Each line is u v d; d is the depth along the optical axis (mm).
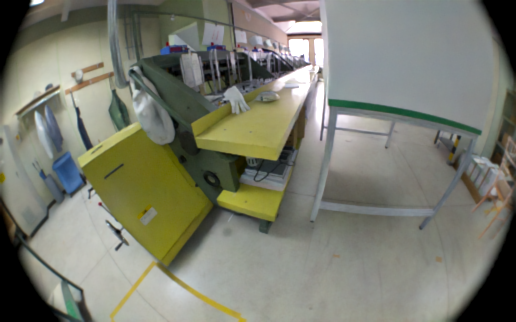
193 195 1037
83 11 807
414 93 401
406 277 423
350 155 1662
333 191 1238
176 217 874
